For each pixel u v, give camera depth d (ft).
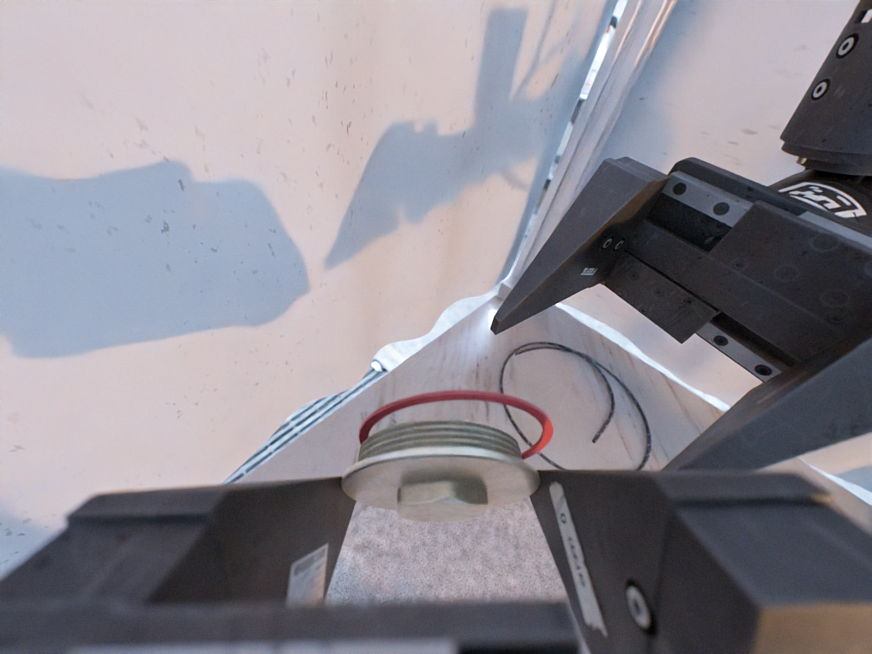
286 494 0.252
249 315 0.857
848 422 0.298
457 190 1.164
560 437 1.434
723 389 1.679
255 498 0.210
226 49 0.497
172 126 0.515
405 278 1.337
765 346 0.491
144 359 0.689
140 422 0.753
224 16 0.473
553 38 1.065
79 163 0.463
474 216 1.474
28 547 0.757
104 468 0.738
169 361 0.739
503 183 1.432
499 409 1.487
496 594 1.012
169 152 0.532
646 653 0.191
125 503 0.177
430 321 1.675
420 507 0.347
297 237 0.787
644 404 1.630
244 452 1.150
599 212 0.469
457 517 0.386
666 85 1.275
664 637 0.176
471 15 0.762
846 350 0.322
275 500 0.235
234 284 0.768
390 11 0.685
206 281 0.709
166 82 0.480
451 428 0.337
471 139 1.088
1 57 0.370
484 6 0.775
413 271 1.320
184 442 0.894
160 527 0.168
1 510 0.653
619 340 5.702
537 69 1.114
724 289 0.475
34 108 0.407
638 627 0.198
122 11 0.414
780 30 1.061
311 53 0.573
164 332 0.694
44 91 0.405
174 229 0.603
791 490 0.165
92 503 0.179
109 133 0.468
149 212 0.558
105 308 0.584
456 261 1.621
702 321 0.513
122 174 0.504
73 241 0.503
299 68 0.571
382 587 0.983
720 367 1.611
